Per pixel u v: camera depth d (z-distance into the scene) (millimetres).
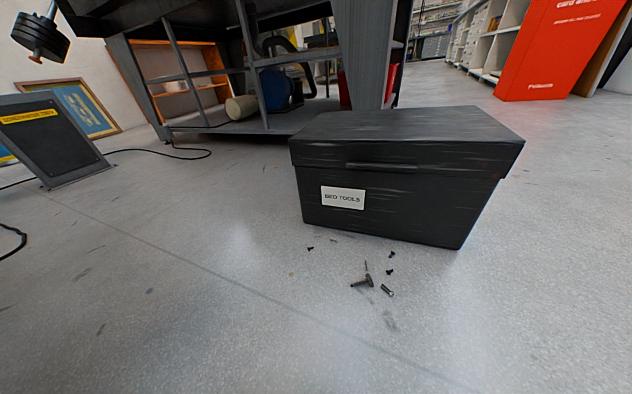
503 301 361
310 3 1490
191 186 915
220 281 469
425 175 381
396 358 312
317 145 428
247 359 334
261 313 395
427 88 2357
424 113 485
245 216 672
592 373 273
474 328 332
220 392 303
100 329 408
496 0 2335
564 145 814
